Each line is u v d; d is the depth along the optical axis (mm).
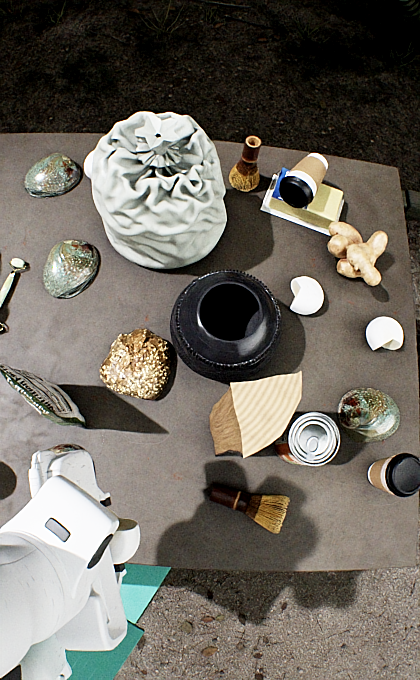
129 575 1436
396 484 574
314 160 726
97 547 285
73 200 772
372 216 814
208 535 637
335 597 1475
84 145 808
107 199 570
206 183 586
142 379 657
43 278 711
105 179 561
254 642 1409
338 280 769
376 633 1442
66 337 702
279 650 1406
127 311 722
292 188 712
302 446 580
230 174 789
